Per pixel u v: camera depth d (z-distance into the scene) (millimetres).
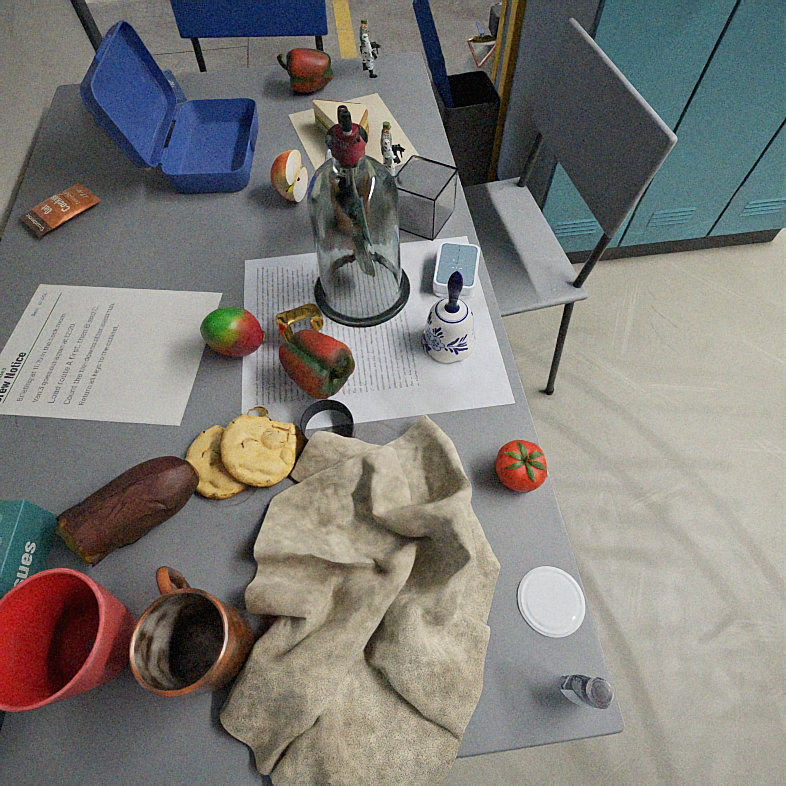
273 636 476
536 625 501
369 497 552
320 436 571
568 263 1121
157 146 836
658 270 1699
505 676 482
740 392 1458
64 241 794
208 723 469
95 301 729
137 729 468
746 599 1182
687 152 1357
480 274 739
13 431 627
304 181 828
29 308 725
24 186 864
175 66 2419
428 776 450
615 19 1048
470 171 1599
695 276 1682
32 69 1060
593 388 1477
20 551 508
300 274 746
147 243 787
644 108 821
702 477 1333
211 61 2434
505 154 1724
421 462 577
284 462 577
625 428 1410
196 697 480
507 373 653
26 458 608
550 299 1071
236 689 456
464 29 2529
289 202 827
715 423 1411
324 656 456
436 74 1449
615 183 902
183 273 754
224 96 986
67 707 478
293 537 533
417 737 456
